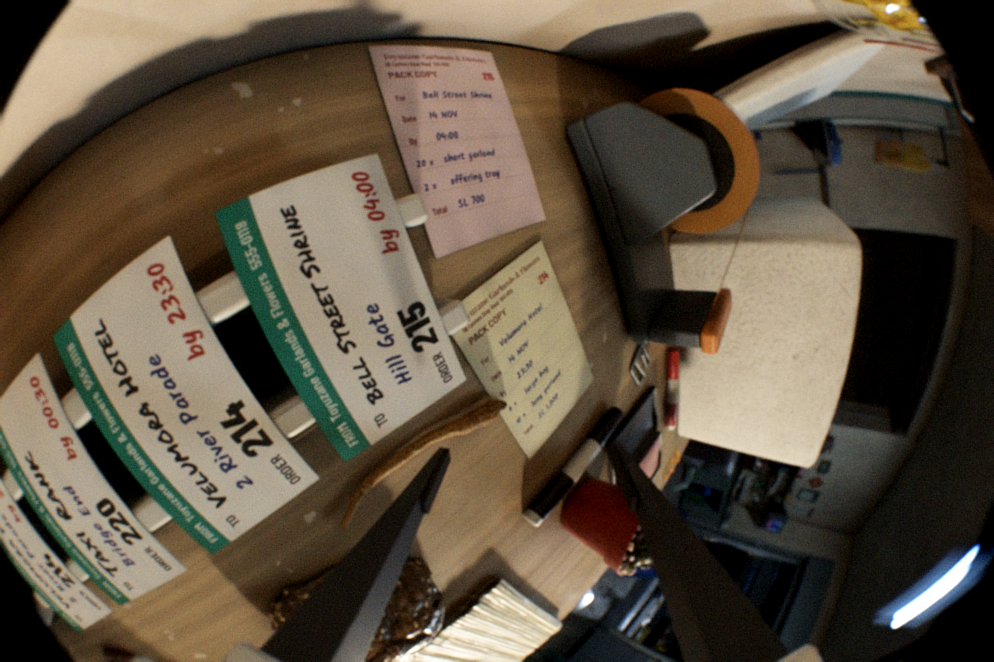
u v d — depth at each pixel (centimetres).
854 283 17.5
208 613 7.9
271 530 11.3
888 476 124.2
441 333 11.9
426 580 15.6
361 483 14.1
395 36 12.5
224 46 6.4
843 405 196.0
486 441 19.5
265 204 7.5
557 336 22.4
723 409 37.1
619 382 29.6
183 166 7.8
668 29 16.3
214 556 9.1
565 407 23.9
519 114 18.5
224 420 7.2
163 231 7.8
